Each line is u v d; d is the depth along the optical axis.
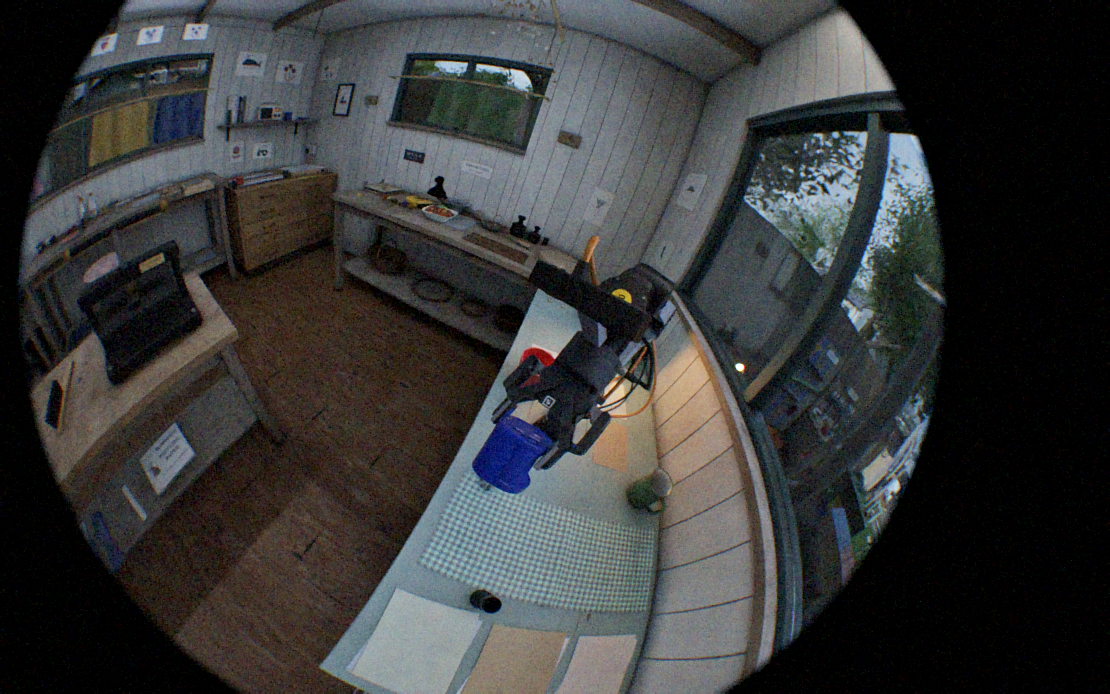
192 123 0.860
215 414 0.679
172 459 0.390
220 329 0.521
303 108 1.859
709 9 0.302
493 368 1.788
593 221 1.585
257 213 1.517
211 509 0.451
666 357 0.825
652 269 0.302
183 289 0.464
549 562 0.317
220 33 0.555
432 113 1.570
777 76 0.264
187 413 0.590
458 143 1.673
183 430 0.524
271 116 1.511
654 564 0.294
